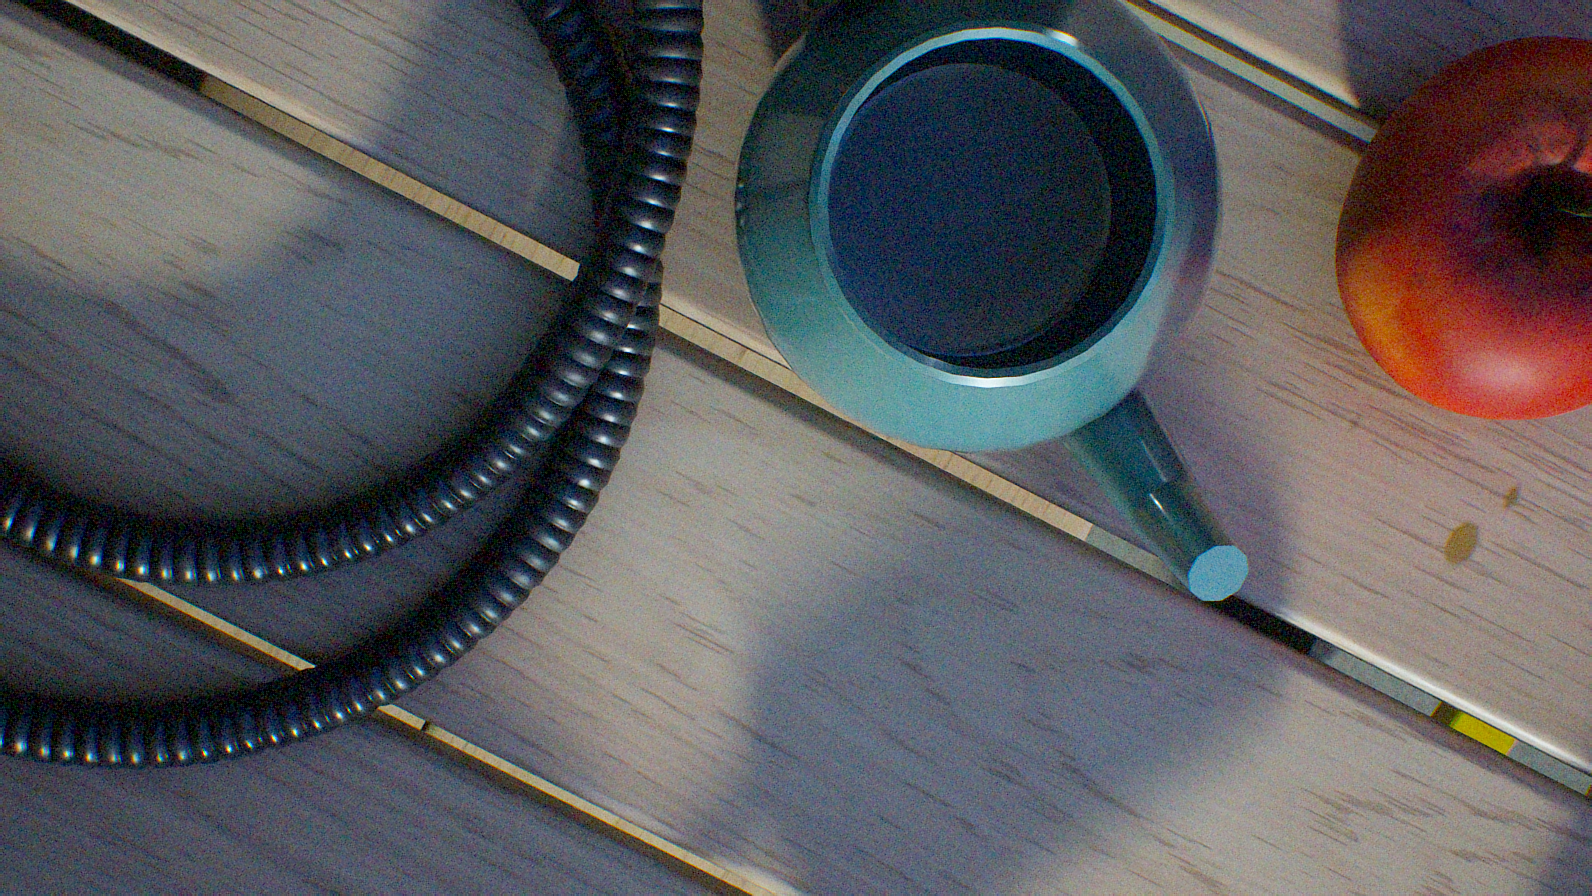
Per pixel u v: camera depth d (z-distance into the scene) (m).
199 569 0.454
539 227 0.462
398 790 0.471
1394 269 0.415
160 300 0.463
